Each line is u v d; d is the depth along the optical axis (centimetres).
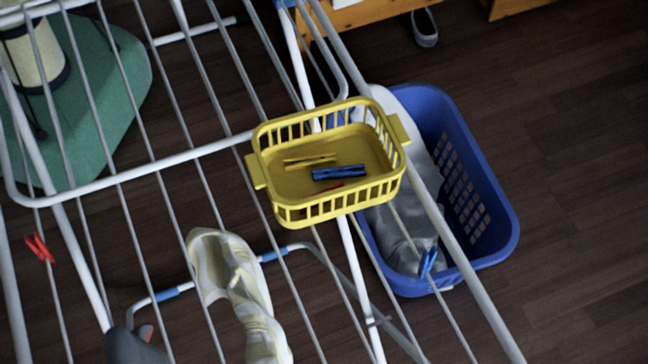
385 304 176.6
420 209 182.8
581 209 192.6
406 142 85.3
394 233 180.2
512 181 197.0
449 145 203.0
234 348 169.7
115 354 76.6
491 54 222.1
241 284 83.8
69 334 170.6
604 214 192.0
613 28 229.4
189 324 172.6
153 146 200.5
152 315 173.6
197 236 87.0
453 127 179.3
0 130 91.2
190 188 193.3
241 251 85.9
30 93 185.6
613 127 207.9
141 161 197.7
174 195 192.0
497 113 209.6
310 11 186.6
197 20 227.0
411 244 85.9
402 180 189.1
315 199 80.7
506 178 197.4
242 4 231.3
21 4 103.3
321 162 90.6
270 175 90.2
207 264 97.7
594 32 228.2
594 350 171.5
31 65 177.8
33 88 184.3
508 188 195.7
